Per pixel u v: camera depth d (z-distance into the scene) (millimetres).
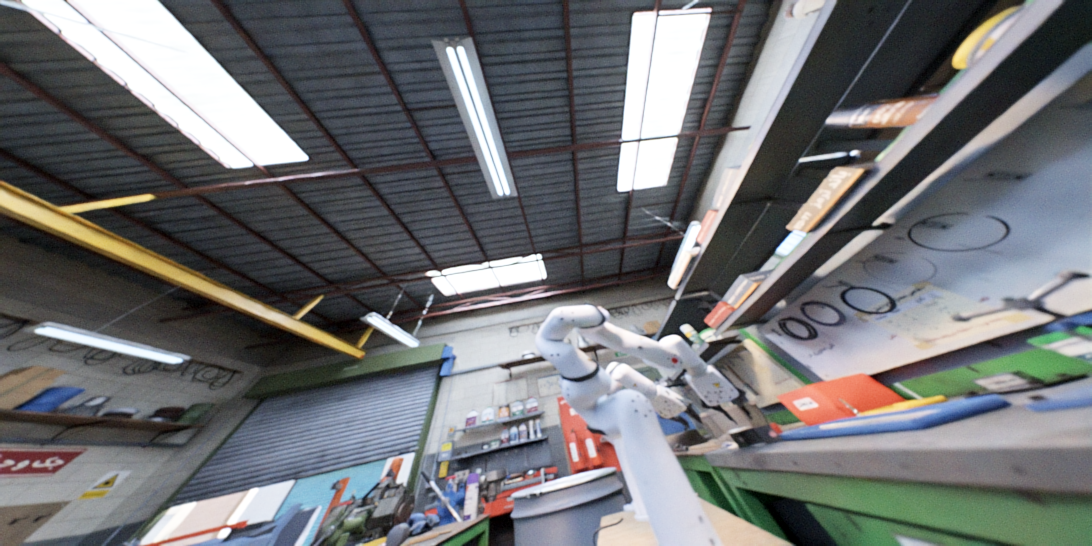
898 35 543
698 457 771
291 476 2900
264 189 2816
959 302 507
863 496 311
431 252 3981
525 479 2695
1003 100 385
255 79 2112
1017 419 245
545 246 4422
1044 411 249
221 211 2850
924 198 533
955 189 475
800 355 884
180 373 3585
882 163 436
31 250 2775
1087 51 354
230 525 1880
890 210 587
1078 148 363
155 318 3502
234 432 3448
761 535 432
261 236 3197
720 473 687
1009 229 413
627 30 2332
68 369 2791
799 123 664
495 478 1689
